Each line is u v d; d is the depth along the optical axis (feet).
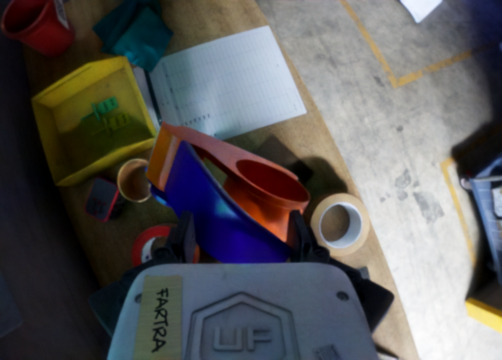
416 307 4.572
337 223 1.601
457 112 4.854
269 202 0.653
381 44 4.880
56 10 1.323
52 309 1.060
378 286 0.416
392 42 4.894
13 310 0.723
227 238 0.569
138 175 1.560
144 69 1.618
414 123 4.794
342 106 4.760
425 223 4.680
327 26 4.860
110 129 1.577
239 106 1.625
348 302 0.315
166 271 0.366
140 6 1.591
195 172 0.648
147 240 1.406
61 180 1.338
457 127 4.832
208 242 0.601
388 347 1.559
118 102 1.587
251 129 1.618
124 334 0.268
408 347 1.563
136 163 1.459
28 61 1.604
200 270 0.369
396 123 4.779
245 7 1.672
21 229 1.106
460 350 4.534
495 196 4.004
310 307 0.308
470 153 4.809
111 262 1.543
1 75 1.304
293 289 0.336
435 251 4.653
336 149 1.629
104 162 1.420
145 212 1.570
